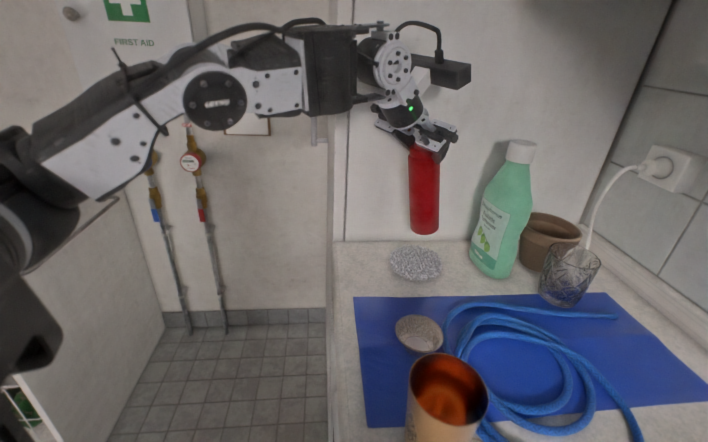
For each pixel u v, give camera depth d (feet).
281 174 4.295
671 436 1.338
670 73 1.962
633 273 2.130
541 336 1.704
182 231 4.564
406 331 1.705
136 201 4.300
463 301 1.974
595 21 1.935
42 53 3.443
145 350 4.710
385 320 1.813
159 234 4.555
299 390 4.504
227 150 4.087
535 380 1.530
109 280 3.906
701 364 1.654
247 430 4.025
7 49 3.401
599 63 2.050
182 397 4.347
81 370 3.448
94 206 3.647
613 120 2.235
